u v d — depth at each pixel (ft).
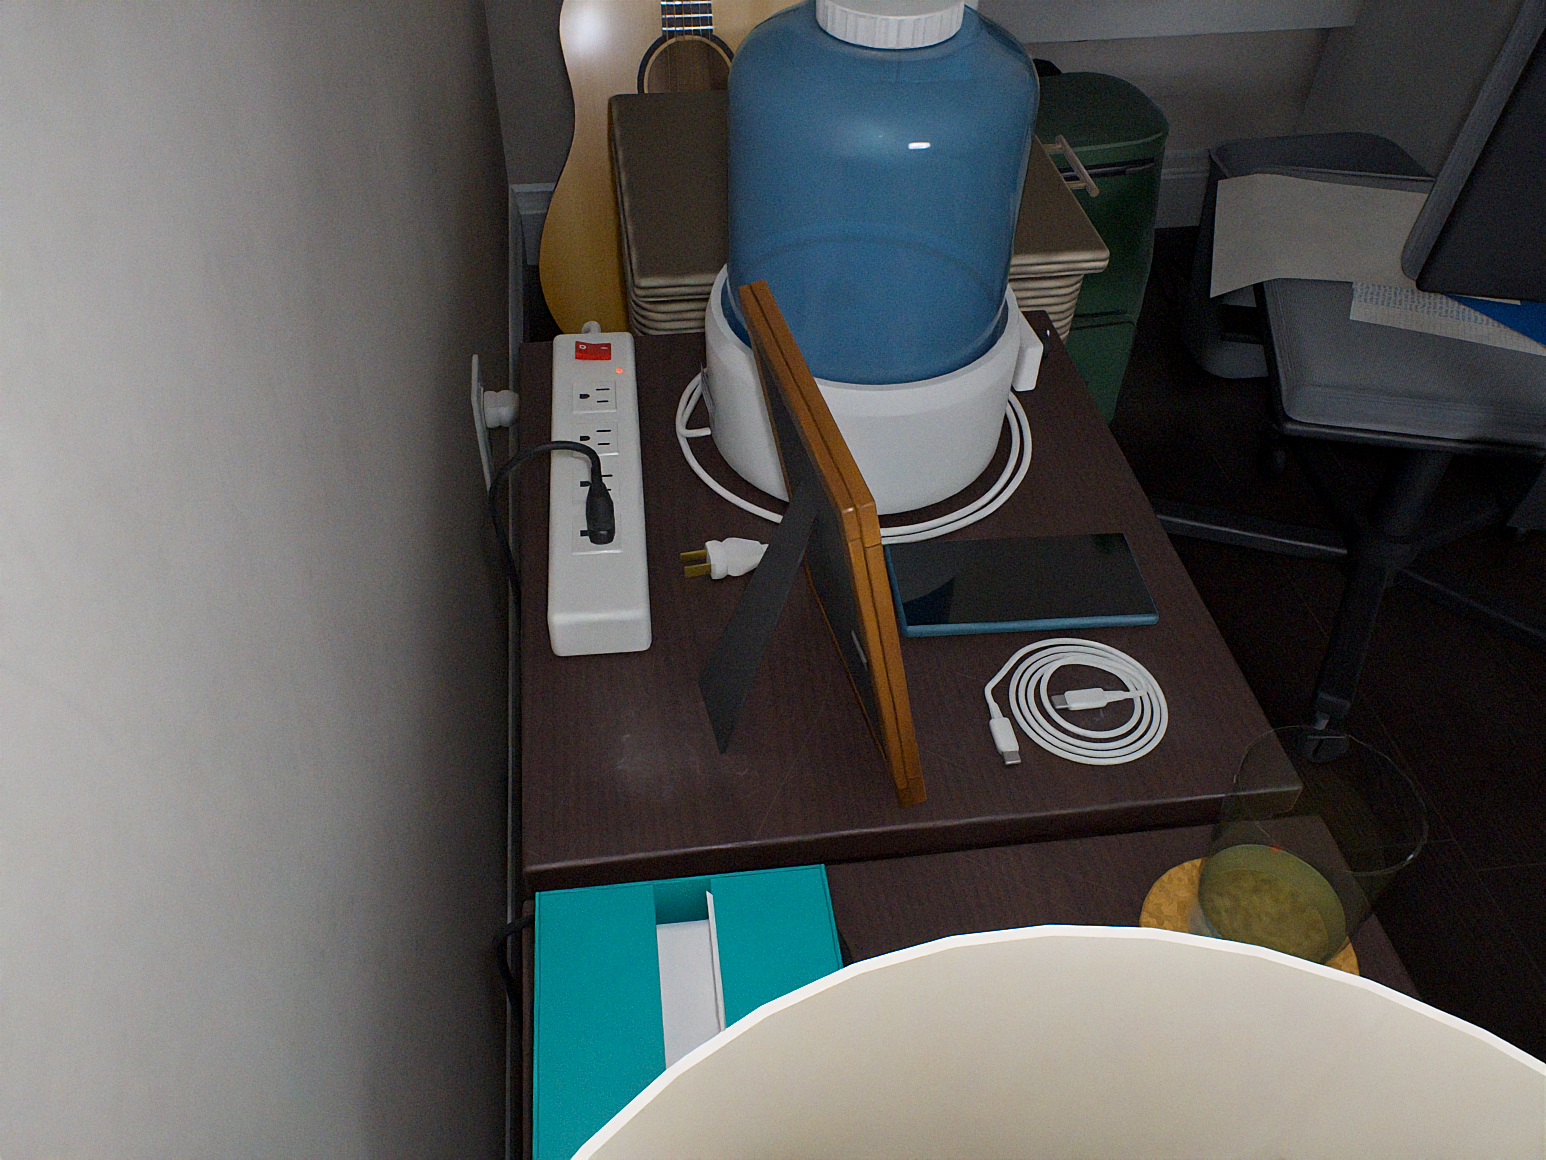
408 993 2.057
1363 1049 0.573
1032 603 2.424
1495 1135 0.563
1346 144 6.070
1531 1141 0.549
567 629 2.285
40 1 0.971
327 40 2.073
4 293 0.864
